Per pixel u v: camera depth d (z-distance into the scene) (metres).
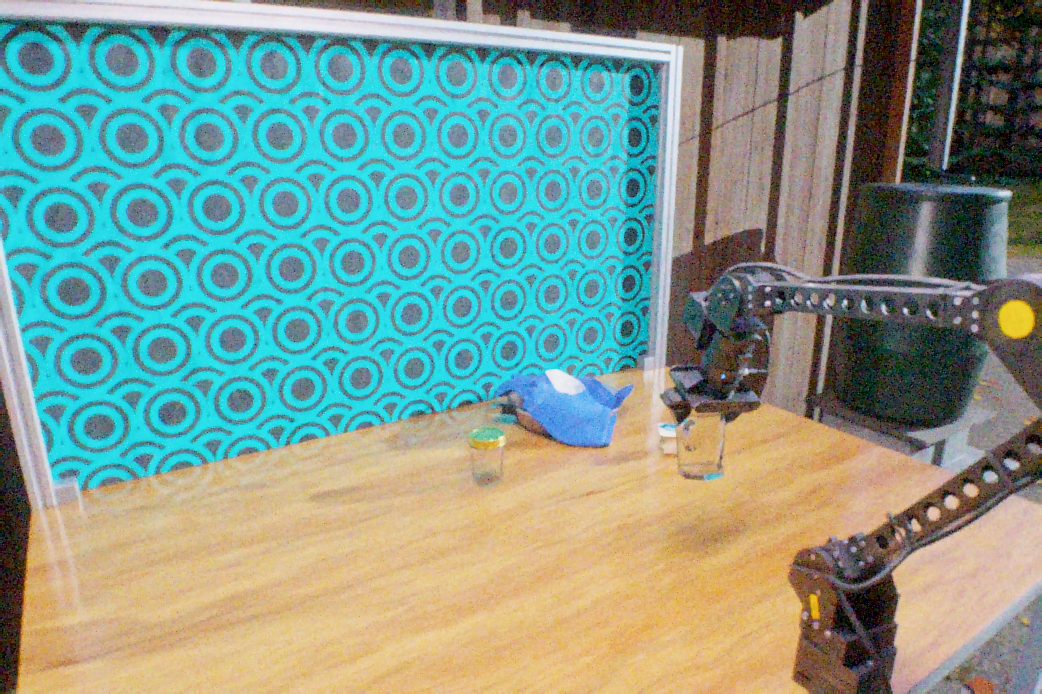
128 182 1.221
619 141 1.807
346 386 1.554
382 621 0.952
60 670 0.844
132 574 1.047
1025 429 0.568
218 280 1.349
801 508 1.247
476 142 1.582
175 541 1.139
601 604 0.988
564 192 1.751
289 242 1.407
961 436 2.757
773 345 2.928
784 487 1.325
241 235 1.352
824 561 0.777
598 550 1.122
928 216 2.355
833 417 2.811
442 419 1.660
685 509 1.248
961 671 1.880
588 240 1.830
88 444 1.288
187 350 1.348
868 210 2.540
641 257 1.949
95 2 1.094
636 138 1.835
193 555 1.101
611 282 1.910
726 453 1.474
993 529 1.165
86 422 1.277
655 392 1.839
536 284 1.773
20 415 1.187
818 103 2.707
